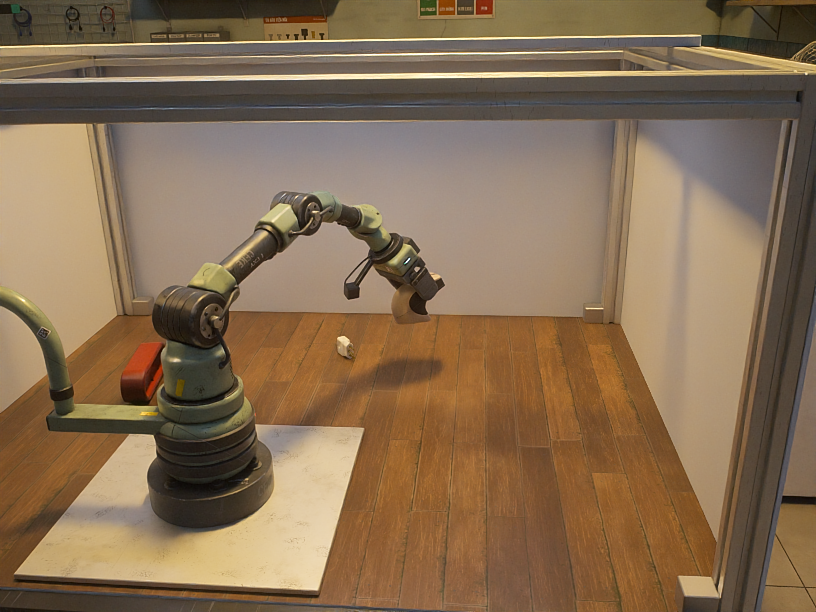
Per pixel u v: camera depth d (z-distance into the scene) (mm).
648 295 1445
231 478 1079
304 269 1787
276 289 1811
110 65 1617
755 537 835
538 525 1056
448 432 1294
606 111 688
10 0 4352
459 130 1640
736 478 824
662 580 950
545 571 970
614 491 1127
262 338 1684
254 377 1504
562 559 990
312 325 1749
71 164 1612
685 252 1192
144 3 4292
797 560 2066
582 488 1136
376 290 1790
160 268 1819
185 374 1011
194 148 1706
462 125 1636
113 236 1767
